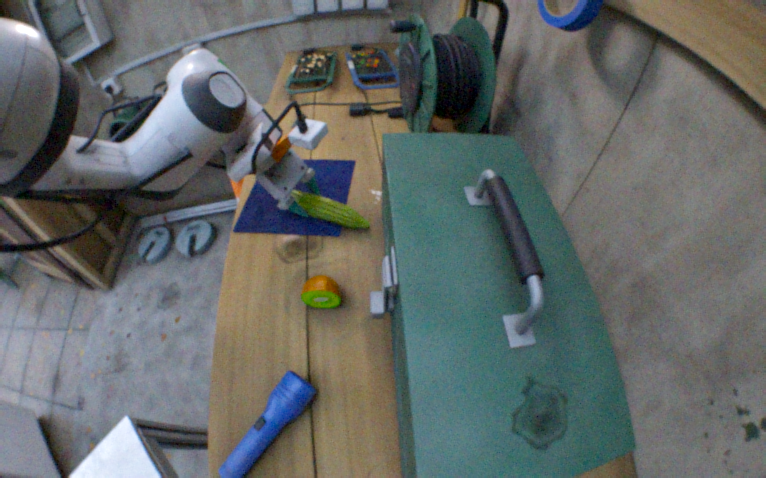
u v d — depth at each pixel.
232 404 0.332
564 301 0.230
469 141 0.357
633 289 0.304
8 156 0.079
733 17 0.070
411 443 0.189
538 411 0.181
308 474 0.288
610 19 0.232
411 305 0.232
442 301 0.233
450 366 0.204
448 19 0.749
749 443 0.097
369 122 0.679
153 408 1.043
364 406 0.337
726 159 0.145
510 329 0.216
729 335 0.154
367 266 0.450
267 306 0.413
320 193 0.537
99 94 0.931
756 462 0.079
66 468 0.763
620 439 0.158
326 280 0.377
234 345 0.378
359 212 0.511
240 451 0.274
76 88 0.118
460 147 0.348
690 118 0.177
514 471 0.158
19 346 1.097
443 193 0.301
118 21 0.697
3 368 0.971
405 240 0.267
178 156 0.270
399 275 0.247
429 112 0.463
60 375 1.054
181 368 1.165
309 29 0.994
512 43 0.477
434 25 0.879
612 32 0.240
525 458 0.162
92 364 1.121
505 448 0.168
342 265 0.451
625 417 0.168
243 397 0.339
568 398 0.183
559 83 0.383
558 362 0.200
